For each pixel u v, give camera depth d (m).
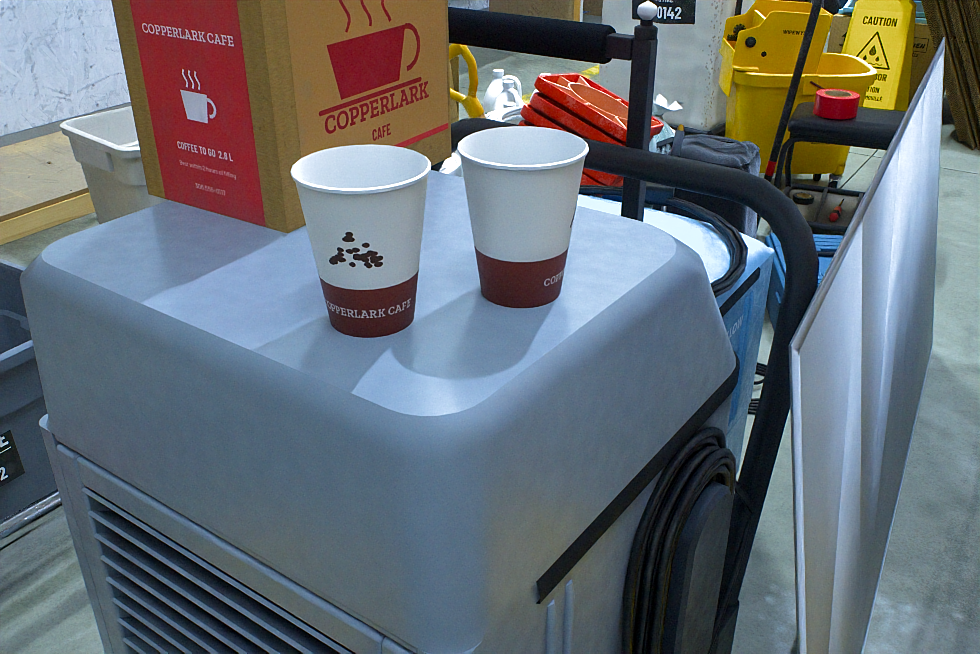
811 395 0.927
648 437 0.744
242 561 0.681
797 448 0.883
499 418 0.553
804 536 0.947
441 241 0.760
